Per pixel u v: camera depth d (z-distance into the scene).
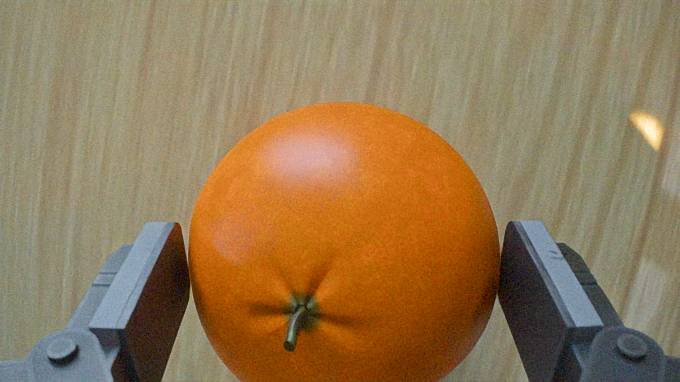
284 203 0.101
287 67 0.159
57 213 0.170
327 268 0.099
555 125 0.157
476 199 0.111
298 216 0.100
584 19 0.152
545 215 0.161
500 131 0.158
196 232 0.113
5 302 0.175
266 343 0.105
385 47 0.157
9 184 0.169
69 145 0.166
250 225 0.103
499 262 0.117
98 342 0.081
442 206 0.102
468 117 0.158
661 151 0.156
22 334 0.177
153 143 0.165
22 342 0.177
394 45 0.157
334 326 0.101
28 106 0.165
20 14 0.161
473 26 0.155
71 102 0.164
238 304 0.105
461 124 0.159
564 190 0.160
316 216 0.099
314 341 0.102
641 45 0.152
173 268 0.114
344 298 0.098
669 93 0.154
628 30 0.152
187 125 0.163
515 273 0.113
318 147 0.104
